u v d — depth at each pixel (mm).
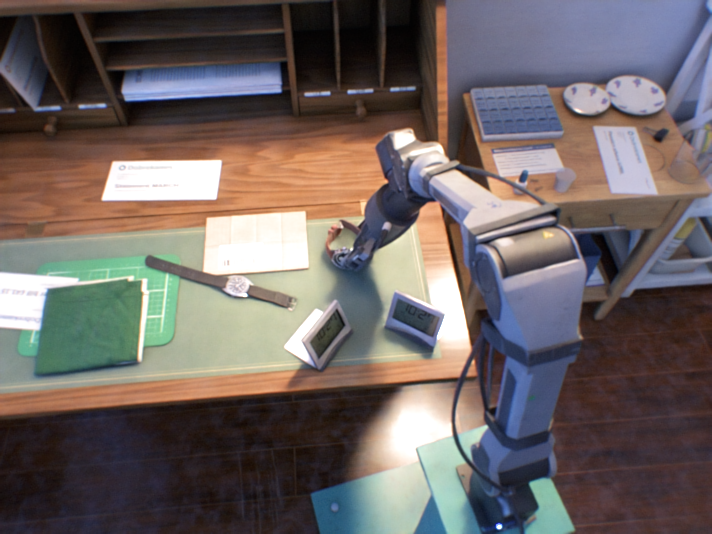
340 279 999
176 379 899
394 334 941
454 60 1421
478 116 1398
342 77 1199
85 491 1522
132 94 1132
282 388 891
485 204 598
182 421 1624
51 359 906
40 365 898
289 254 1024
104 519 1484
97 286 984
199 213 1081
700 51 1397
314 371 906
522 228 552
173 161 1153
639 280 1766
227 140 1187
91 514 1491
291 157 1160
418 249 1034
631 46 1433
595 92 1456
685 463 1559
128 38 1050
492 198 609
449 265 1015
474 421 1622
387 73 1206
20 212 1083
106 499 1511
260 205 1091
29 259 1024
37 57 1185
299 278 1001
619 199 1287
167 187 1115
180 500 1508
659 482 1532
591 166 1335
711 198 1516
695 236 1807
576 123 1414
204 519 1483
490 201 603
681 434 1602
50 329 931
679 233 1656
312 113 1218
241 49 1125
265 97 1259
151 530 1469
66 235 1053
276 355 921
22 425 1620
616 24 1379
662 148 1366
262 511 1493
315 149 1172
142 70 1154
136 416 1632
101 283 988
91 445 1588
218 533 1465
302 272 1007
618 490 1520
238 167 1145
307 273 1006
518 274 522
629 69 1489
